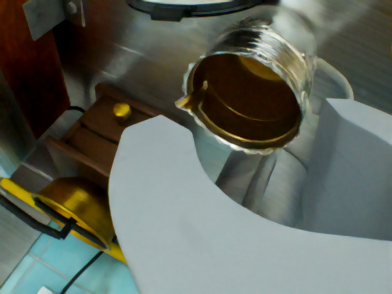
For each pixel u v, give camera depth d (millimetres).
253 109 238
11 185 466
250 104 241
